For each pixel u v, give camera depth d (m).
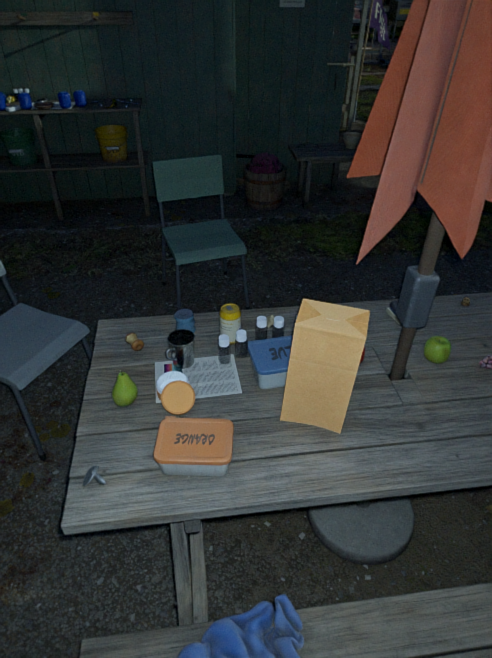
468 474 1.101
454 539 1.753
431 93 0.813
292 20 3.832
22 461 2.020
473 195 0.894
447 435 1.193
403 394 1.308
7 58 3.519
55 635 1.494
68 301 2.992
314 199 4.340
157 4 3.438
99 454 1.141
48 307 2.938
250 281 3.195
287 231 3.790
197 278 3.222
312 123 4.281
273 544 1.734
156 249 3.523
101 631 1.504
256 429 1.206
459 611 1.160
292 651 1.014
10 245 3.582
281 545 1.731
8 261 3.392
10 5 3.333
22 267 3.306
